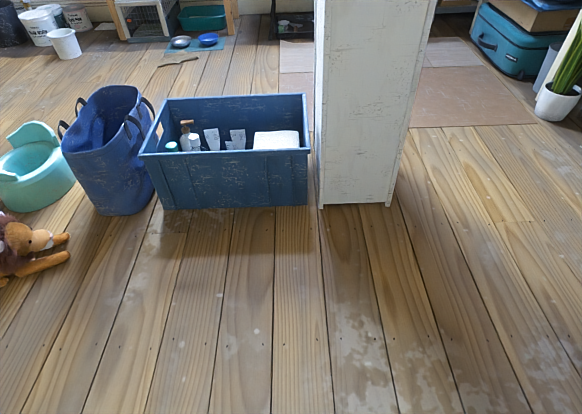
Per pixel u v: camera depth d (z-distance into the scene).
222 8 2.845
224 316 1.053
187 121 1.420
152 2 2.417
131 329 1.036
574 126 1.650
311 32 2.491
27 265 1.172
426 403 0.869
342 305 1.062
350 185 1.267
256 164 1.216
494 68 2.091
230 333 1.015
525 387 0.886
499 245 1.192
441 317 1.022
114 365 0.965
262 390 0.905
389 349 0.965
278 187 1.292
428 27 0.882
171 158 1.182
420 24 0.883
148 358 0.974
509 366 0.922
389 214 1.311
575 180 1.397
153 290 1.125
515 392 0.879
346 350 0.968
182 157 1.180
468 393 0.881
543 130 1.639
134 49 2.523
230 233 1.279
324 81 0.983
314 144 1.579
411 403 0.870
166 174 1.245
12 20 2.581
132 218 1.351
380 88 1.004
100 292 1.128
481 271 1.124
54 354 0.994
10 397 0.921
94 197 1.283
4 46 2.638
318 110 1.265
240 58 2.333
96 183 1.235
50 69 2.342
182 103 1.445
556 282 1.086
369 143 1.139
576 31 1.556
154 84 2.125
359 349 0.968
